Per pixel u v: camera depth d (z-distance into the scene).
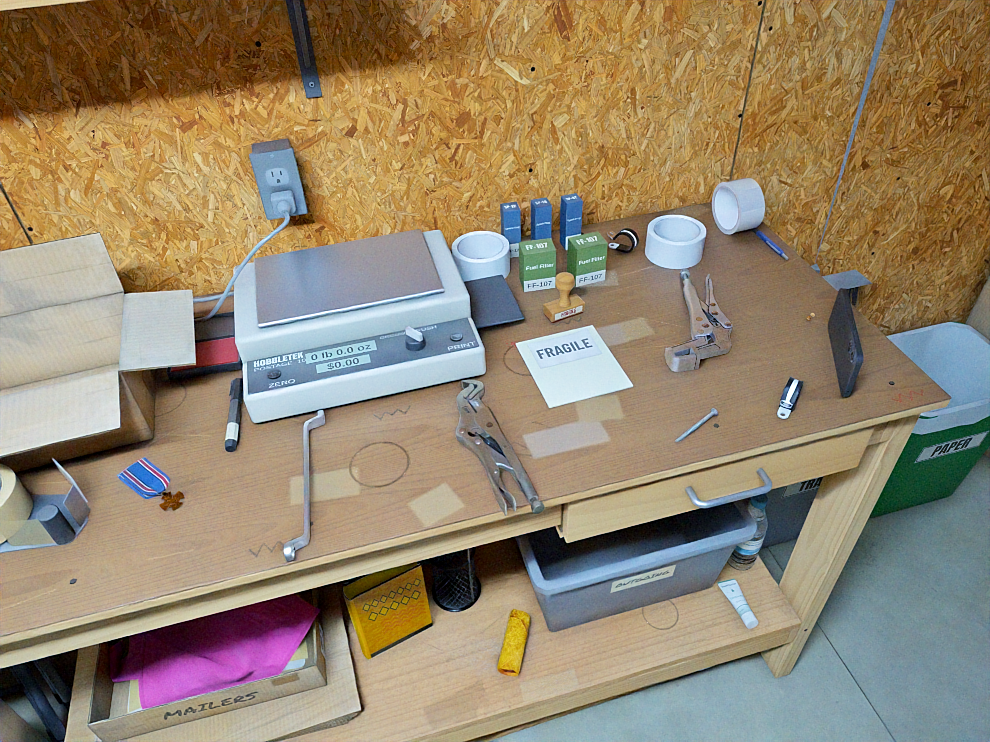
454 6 1.085
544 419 1.025
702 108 1.308
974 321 1.871
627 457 0.968
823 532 1.338
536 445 0.989
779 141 1.399
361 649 1.454
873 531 1.926
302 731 1.338
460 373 1.065
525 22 1.128
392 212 1.276
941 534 1.912
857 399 1.030
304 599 1.517
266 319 1.037
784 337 1.135
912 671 1.650
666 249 1.260
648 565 1.334
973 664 1.656
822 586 1.393
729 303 1.203
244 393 1.000
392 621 1.417
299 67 1.081
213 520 0.917
